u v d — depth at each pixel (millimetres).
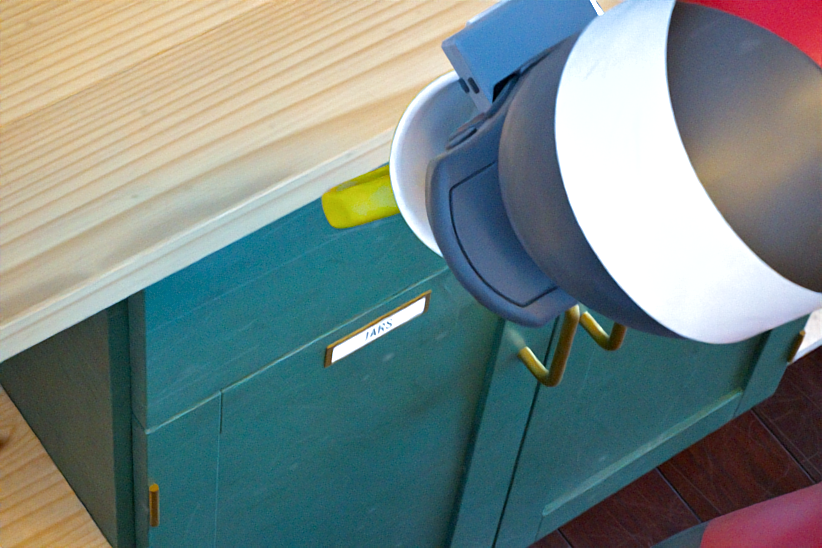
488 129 655
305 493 1549
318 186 1177
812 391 2201
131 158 1151
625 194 531
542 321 660
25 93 1168
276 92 1185
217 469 1405
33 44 1187
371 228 1278
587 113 541
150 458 1329
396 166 894
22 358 1431
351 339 1376
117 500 1395
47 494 1480
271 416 1411
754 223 532
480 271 656
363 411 1501
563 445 1805
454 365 1541
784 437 2167
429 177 673
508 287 657
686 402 1951
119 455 1347
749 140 529
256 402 1363
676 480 2127
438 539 1811
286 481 1510
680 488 2122
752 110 530
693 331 553
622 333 1561
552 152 554
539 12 723
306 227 1226
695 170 528
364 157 1184
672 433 1979
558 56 585
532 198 570
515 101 610
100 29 1198
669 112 519
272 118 1175
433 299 1412
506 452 1729
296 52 1202
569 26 724
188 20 1208
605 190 535
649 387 1853
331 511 1608
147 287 1165
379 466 1600
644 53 532
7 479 1484
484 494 1774
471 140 662
